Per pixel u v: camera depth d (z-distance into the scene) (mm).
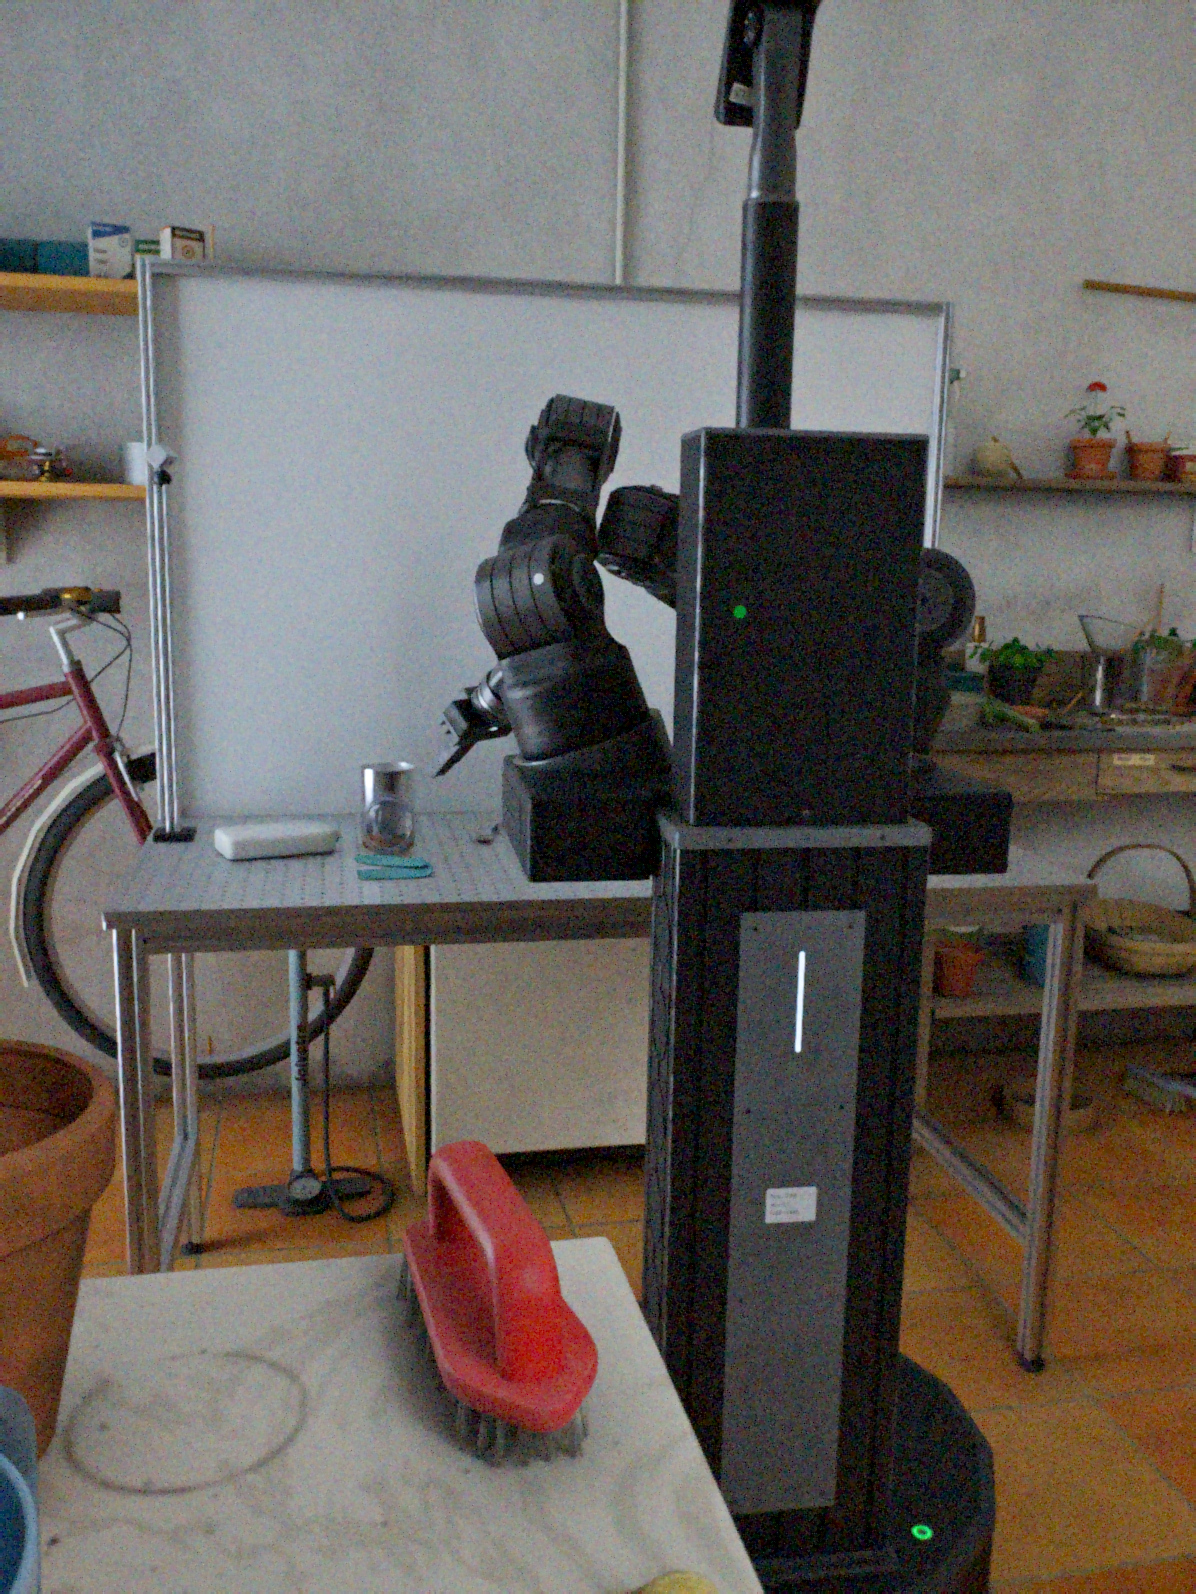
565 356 2310
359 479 2283
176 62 2754
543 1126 2666
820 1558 1328
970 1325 2239
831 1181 1260
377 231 2884
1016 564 3297
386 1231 2510
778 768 1202
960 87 3074
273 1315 647
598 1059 2665
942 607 1411
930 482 2458
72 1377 596
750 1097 1233
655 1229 1297
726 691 1183
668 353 2340
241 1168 2752
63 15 2699
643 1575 487
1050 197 3159
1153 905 3299
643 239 2996
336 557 2298
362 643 2330
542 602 1348
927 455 1175
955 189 3112
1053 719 3016
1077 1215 2621
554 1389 532
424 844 2148
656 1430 567
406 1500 523
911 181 3089
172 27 2743
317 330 2231
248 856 2015
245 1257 2409
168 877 1905
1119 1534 1765
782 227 1269
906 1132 1266
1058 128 3135
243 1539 501
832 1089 1244
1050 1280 2088
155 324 2185
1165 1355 2164
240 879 1902
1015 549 3290
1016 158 3127
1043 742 2731
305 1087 2592
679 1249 1251
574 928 1860
